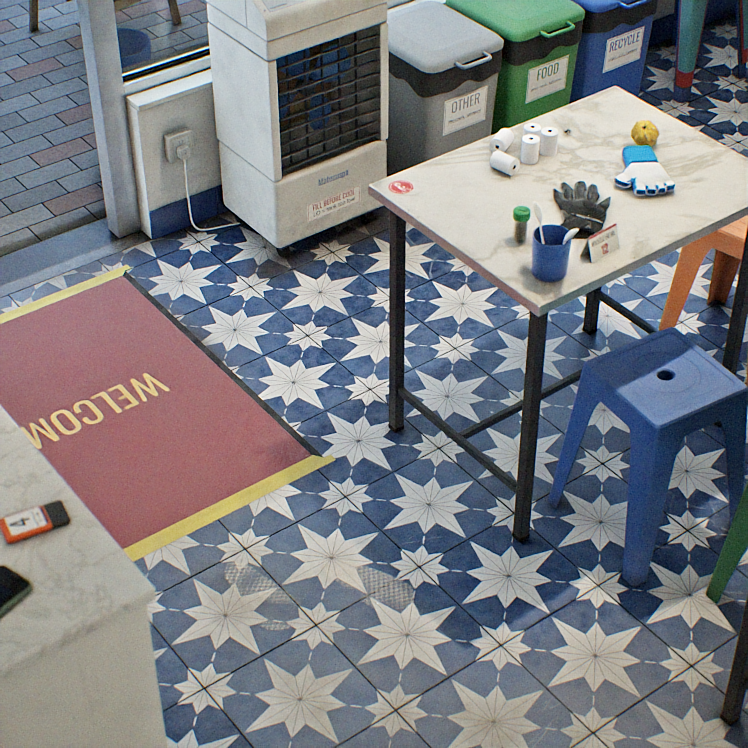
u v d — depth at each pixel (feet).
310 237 15.062
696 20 16.670
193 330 13.847
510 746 10.148
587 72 15.876
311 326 13.888
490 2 15.273
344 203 14.735
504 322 13.926
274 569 11.453
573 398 13.051
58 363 13.440
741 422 11.008
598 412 12.901
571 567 11.458
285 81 14.594
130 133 14.461
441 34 14.703
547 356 13.520
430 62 14.306
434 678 10.612
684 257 12.852
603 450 12.514
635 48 16.053
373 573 11.416
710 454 12.470
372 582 11.343
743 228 12.497
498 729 10.260
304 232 14.600
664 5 18.169
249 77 13.625
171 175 14.788
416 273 14.558
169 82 14.436
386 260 14.735
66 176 16.011
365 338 13.741
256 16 13.086
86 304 14.147
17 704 7.190
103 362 13.449
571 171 11.398
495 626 10.992
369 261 14.723
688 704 10.422
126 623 7.383
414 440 12.623
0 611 7.169
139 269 14.629
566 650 10.810
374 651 10.809
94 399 13.040
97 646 7.336
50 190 15.786
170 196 14.916
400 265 11.633
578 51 15.832
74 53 18.276
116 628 7.356
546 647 10.833
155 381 13.231
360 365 13.427
